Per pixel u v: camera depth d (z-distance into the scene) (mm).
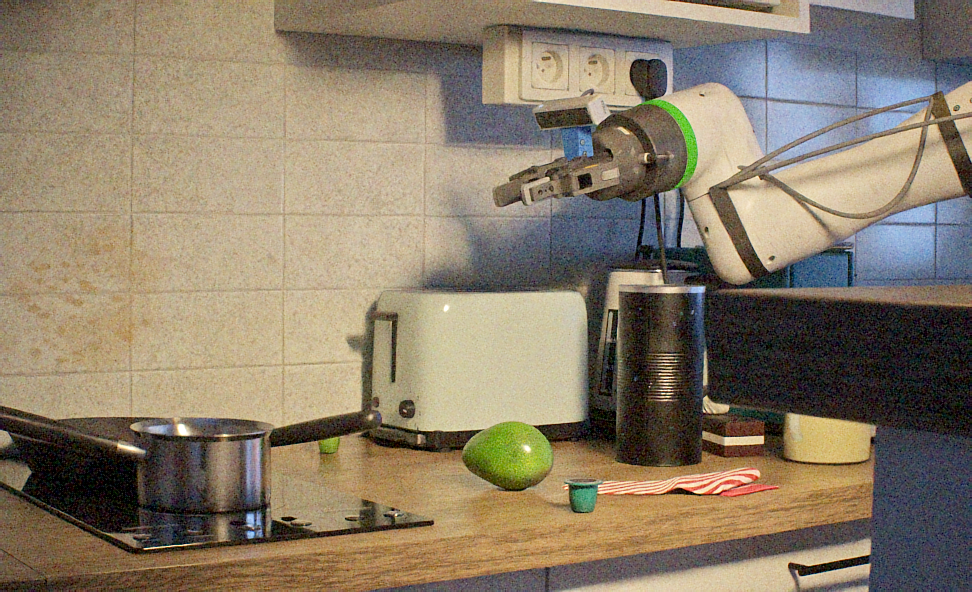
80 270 1827
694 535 1548
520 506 1547
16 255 1783
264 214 1960
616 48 1978
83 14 1817
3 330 1776
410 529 1422
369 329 2047
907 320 365
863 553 1745
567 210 2215
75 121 1817
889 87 2578
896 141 1779
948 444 370
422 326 1910
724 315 418
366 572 1343
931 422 359
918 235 2628
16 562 1231
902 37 2604
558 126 1749
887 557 386
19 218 1783
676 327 1806
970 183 1751
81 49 1817
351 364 2034
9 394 1782
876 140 1804
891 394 370
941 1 2591
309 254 1995
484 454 1628
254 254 1953
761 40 2412
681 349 1809
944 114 1749
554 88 1927
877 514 389
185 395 1907
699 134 1801
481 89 2130
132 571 1225
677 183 1813
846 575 1731
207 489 1451
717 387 420
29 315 1794
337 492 1583
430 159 2089
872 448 1953
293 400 1989
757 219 1824
